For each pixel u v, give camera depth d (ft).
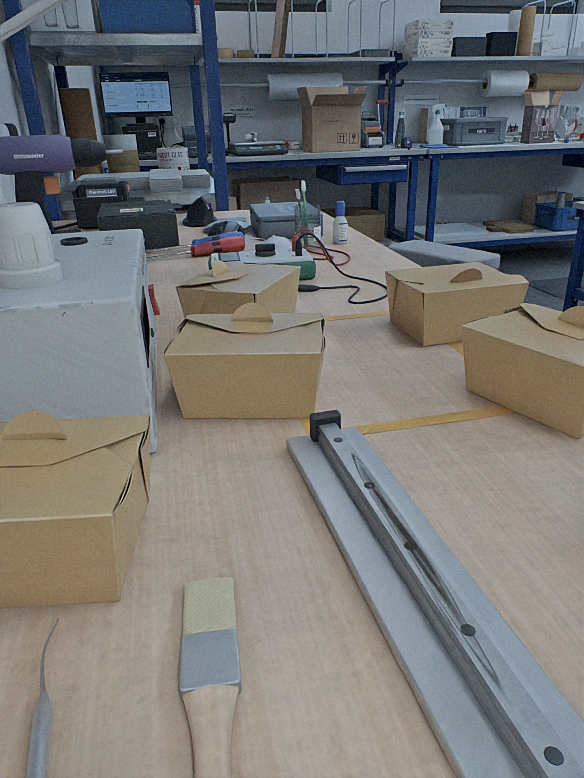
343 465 1.296
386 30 13.316
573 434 1.512
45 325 1.285
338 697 0.860
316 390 1.598
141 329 1.395
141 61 6.634
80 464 1.072
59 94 6.616
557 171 15.689
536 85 13.764
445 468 1.402
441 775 0.755
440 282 2.132
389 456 1.457
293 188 12.522
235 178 13.907
